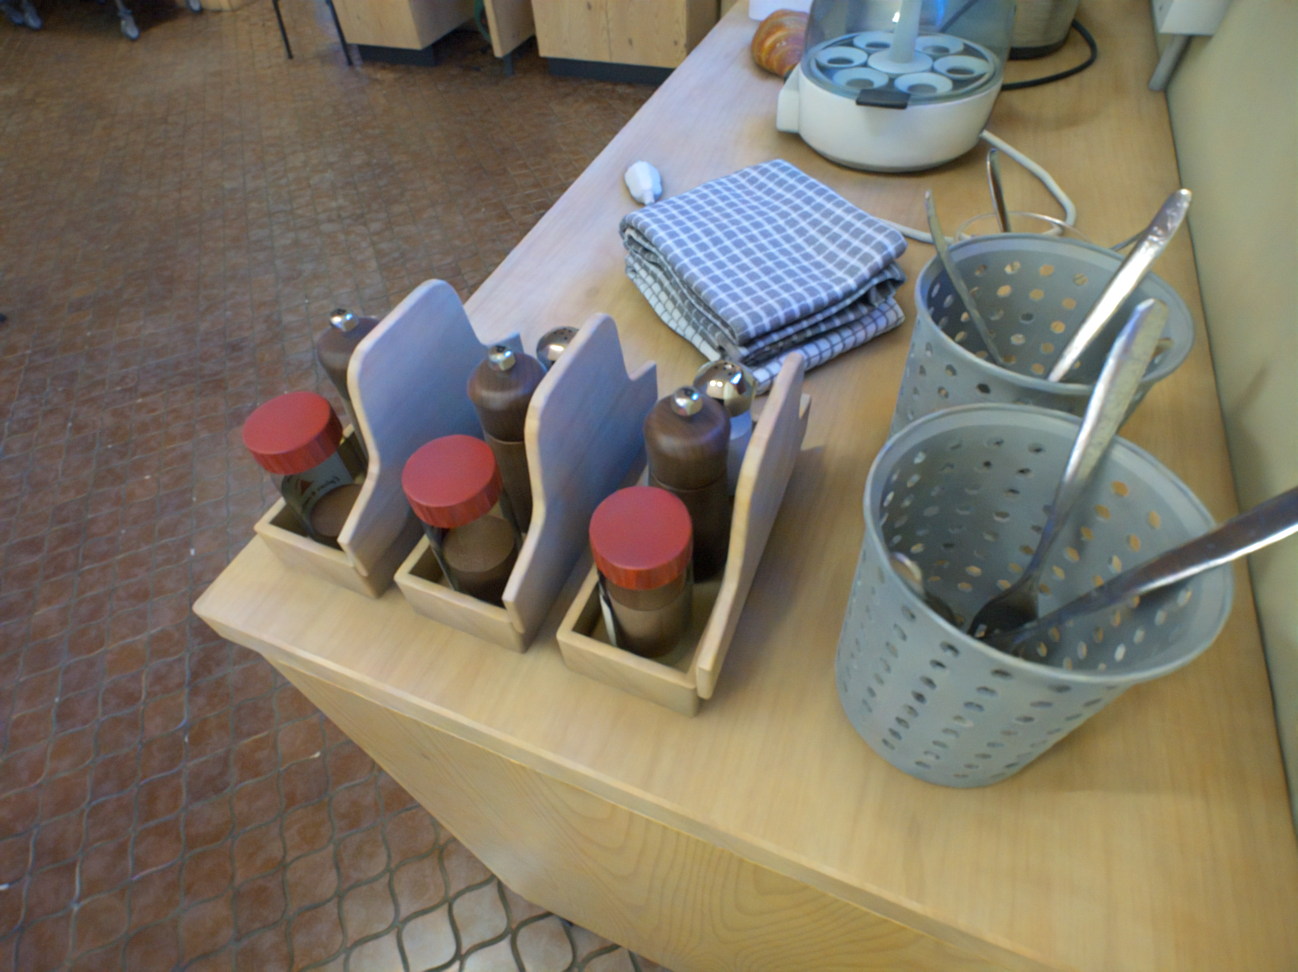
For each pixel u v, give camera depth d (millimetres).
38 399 1934
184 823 1179
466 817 590
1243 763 307
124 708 1320
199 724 1291
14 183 2838
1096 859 286
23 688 1360
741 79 831
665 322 523
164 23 4139
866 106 590
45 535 1611
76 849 1161
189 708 1314
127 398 1914
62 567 1548
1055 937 270
